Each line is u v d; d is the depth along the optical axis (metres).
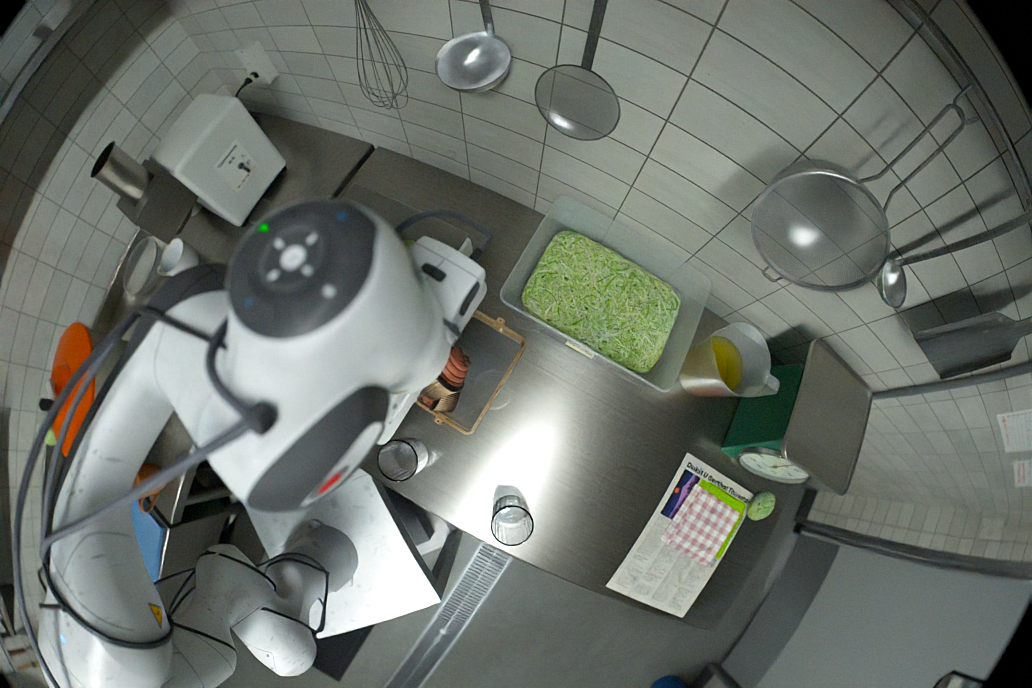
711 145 0.344
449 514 0.616
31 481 0.405
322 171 0.736
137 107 0.462
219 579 0.374
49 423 0.085
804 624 0.915
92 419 0.134
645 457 0.629
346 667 1.271
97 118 0.359
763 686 0.855
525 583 1.364
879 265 0.227
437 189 0.720
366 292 0.135
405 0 0.321
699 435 0.633
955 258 0.167
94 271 0.577
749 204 0.386
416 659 1.310
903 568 0.581
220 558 0.405
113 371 0.150
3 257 0.229
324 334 0.129
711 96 0.283
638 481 0.622
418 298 0.180
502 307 0.676
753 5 0.156
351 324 0.135
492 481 0.626
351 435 0.173
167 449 0.631
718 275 0.564
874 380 0.462
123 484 0.155
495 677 1.277
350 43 0.434
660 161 0.420
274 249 0.131
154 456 0.627
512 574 1.372
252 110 0.794
